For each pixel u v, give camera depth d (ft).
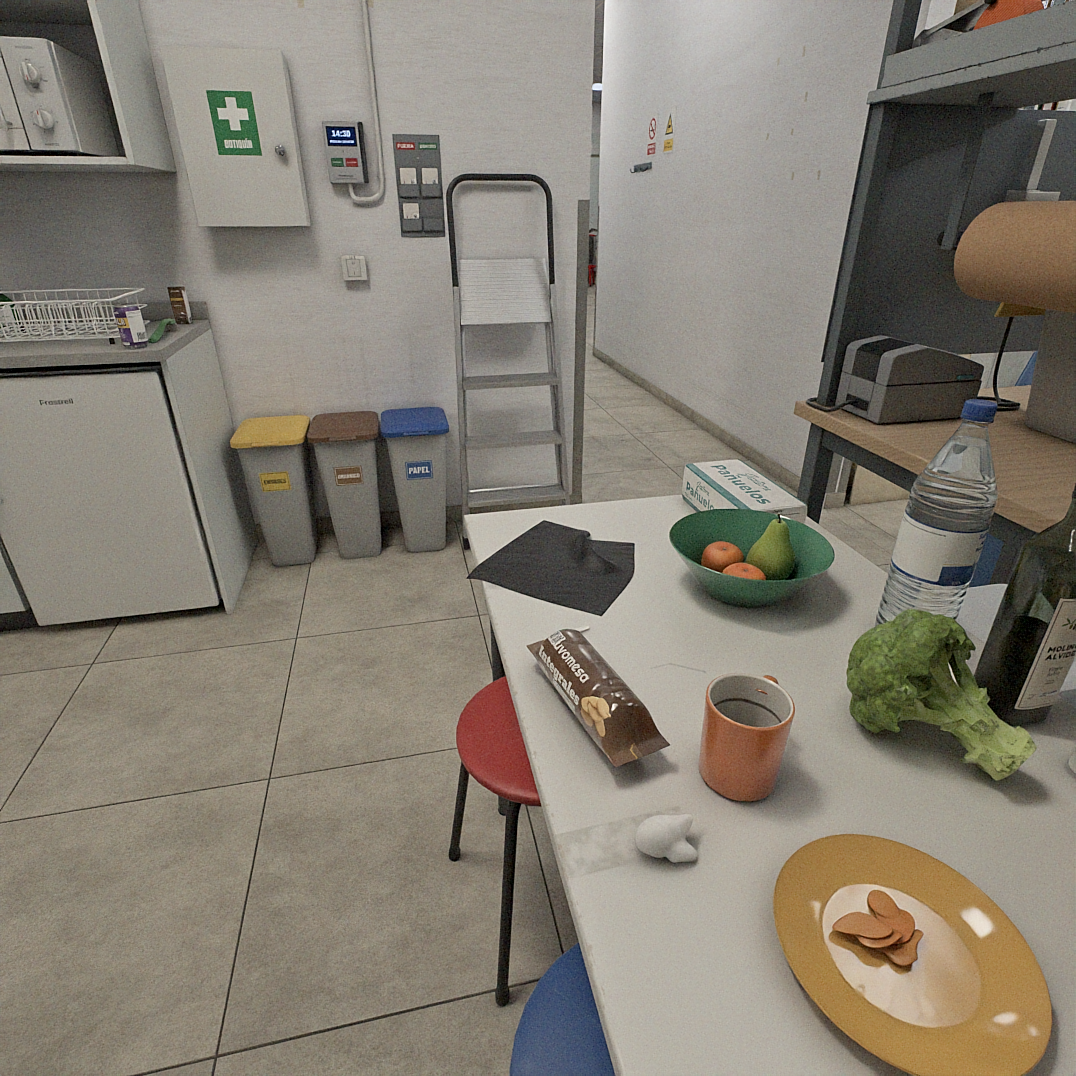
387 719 5.825
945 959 1.587
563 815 1.987
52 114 5.555
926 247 3.938
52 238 7.024
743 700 2.139
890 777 2.116
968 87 3.030
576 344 8.780
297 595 7.708
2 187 6.744
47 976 3.876
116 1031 3.615
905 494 10.158
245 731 5.696
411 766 5.332
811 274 9.604
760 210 10.719
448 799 5.032
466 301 7.957
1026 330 4.356
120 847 4.661
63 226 6.999
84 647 6.802
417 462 8.027
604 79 17.089
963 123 3.603
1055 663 2.189
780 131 9.983
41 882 4.420
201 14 6.490
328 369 8.233
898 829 1.939
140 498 6.548
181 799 5.040
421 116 7.267
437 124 7.333
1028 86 3.011
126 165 5.900
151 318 7.488
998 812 1.992
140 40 6.272
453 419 8.871
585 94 7.519
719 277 12.256
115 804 5.006
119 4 5.815
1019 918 1.695
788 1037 1.453
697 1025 1.475
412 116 7.248
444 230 7.811
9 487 6.237
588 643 2.448
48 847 4.663
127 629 7.092
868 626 2.882
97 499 6.462
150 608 7.084
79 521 6.517
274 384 8.171
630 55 15.274
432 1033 3.601
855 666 2.240
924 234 3.898
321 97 6.995
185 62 6.297
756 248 10.946
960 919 1.667
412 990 3.800
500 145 7.559
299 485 7.850
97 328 6.509
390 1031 3.611
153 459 6.411
